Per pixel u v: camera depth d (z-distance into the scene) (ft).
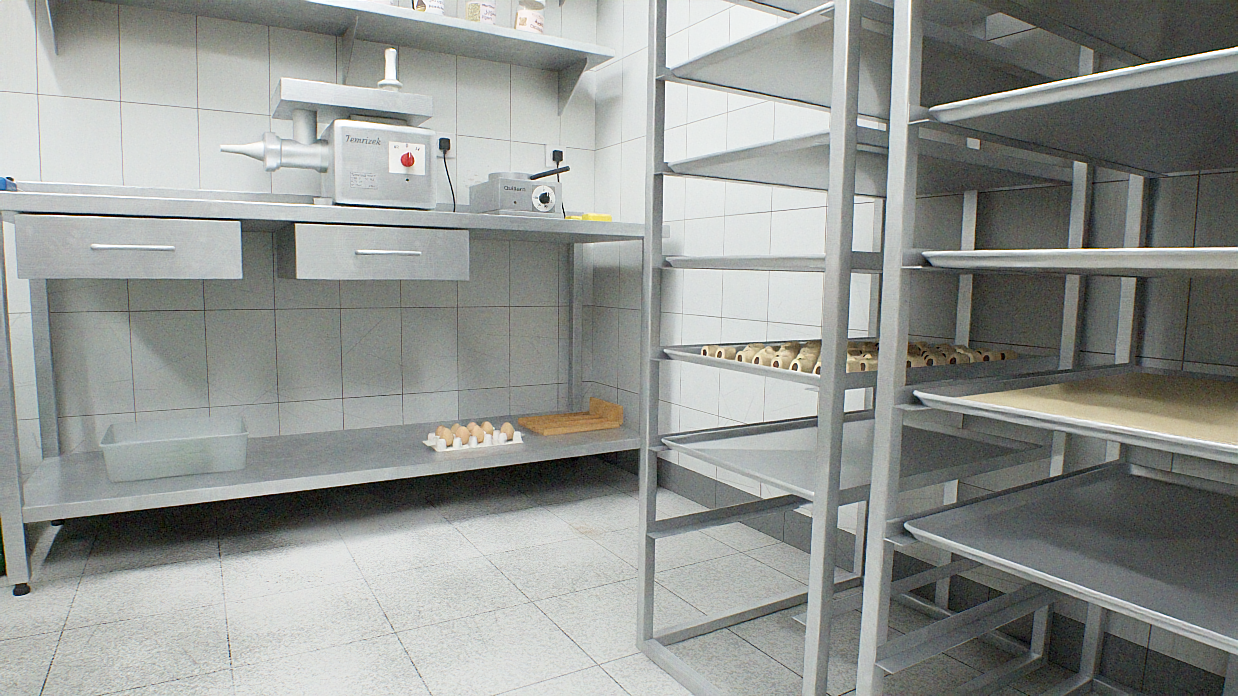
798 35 3.306
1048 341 4.320
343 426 7.829
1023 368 3.947
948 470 3.676
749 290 6.674
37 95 6.115
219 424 6.707
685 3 7.297
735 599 5.258
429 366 8.258
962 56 3.506
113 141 6.459
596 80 8.940
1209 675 3.613
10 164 6.070
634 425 8.531
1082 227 3.993
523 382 8.890
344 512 7.008
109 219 4.960
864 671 2.951
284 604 5.012
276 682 4.034
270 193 7.146
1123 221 3.915
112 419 6.692
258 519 6.736
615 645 4.569
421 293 8.121
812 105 4.627
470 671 4.225
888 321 2.783
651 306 4.239
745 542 6.411
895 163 2.718
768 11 4.426
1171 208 3.703
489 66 8.239
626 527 6.758
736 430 4.630
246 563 5.702
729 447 4.348
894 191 2.729
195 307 6.966
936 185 4.382
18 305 6.214
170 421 6.511
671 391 7.840
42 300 6.135
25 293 6.232
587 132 8.976
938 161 3.467
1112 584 2.387
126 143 6.514
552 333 9.024
